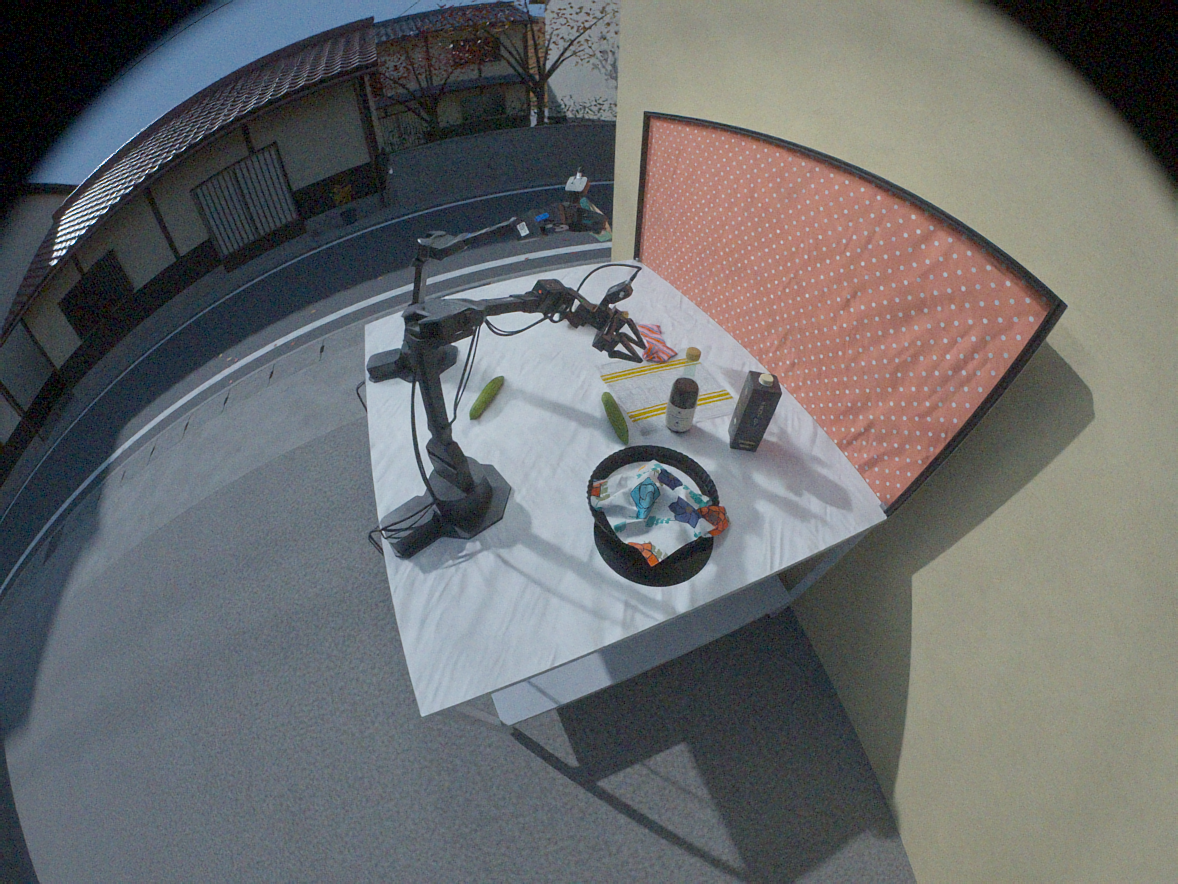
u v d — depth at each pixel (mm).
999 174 242
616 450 950
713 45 486
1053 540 515
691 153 838
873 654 1218
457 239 716
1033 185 194
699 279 1187
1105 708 406
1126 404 257
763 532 862
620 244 1686
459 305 521
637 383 1059
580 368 1087
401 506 812
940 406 638
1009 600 665
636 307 1255
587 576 810
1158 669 267
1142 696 305
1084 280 225
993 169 245
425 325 496
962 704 865
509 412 1005
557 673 1293
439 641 747
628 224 1527
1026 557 595
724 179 813
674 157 908
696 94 705
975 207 344
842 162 479
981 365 500
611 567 818
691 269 1195
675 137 838
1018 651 657
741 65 497
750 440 926
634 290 1317
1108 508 364
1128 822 275
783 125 582
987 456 624
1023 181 207
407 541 797
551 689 1271
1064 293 282
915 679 1043
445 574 806
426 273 833
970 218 372
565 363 1097
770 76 471
